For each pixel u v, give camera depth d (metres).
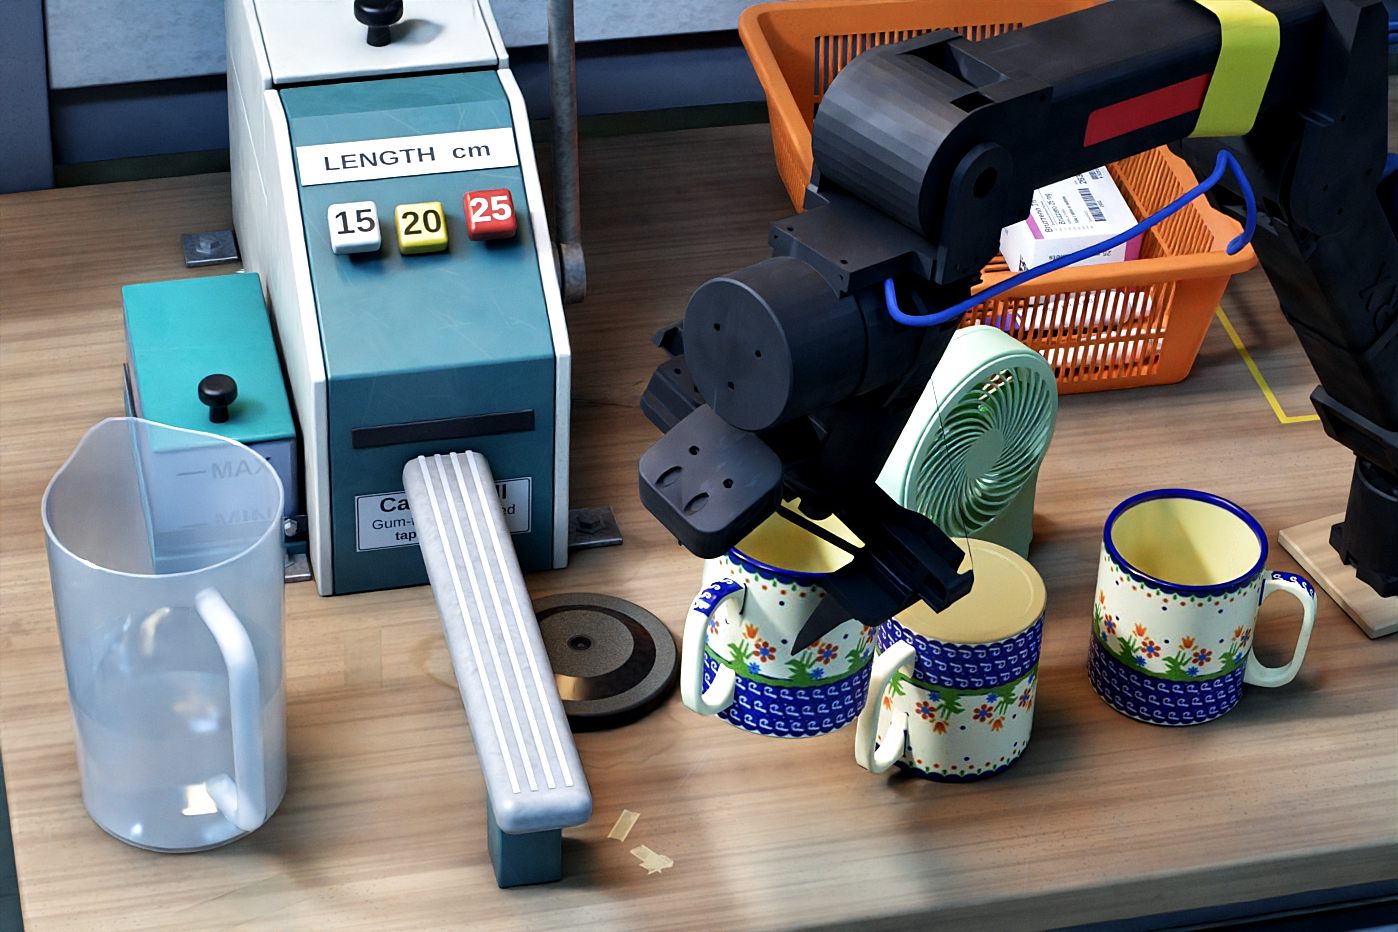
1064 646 1.836
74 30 2.027
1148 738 1.786
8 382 1.927
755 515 1.438
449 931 1.635
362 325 1.741
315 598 1.809
